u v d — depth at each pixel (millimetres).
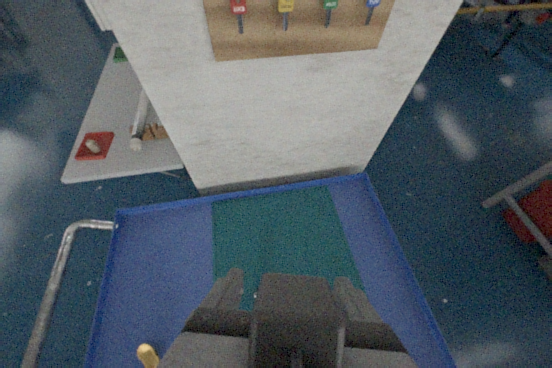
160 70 419
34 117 2003
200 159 642
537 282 1365
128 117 722
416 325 573
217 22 362
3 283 1293
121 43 372
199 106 498
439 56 2709
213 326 101
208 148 611
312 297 89
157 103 473
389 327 109
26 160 1754
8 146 1823
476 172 1795
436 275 1373
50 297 513
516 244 1489
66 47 2618
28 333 1171
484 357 1164
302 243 675
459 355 1166
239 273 183
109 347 534
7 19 2937
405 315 584
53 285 526
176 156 643
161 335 549
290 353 75
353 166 829
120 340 542
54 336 1167
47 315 497
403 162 1833
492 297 1315
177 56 404
